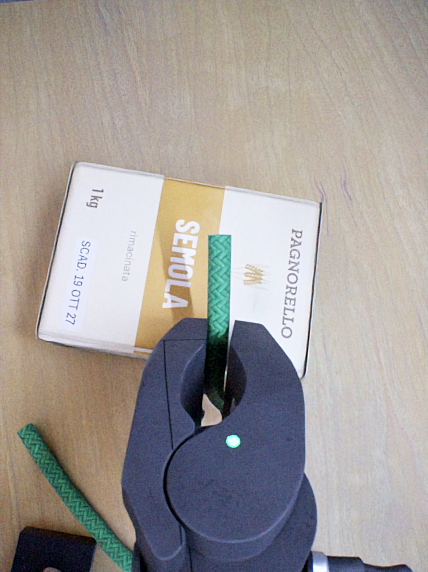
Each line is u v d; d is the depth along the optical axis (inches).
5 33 14.98
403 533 12.99
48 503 12.35
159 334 10.59
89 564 11.60
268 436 6.65
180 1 15.79
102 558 12.20
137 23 15.47
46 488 12.42
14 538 12.10
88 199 11.07
